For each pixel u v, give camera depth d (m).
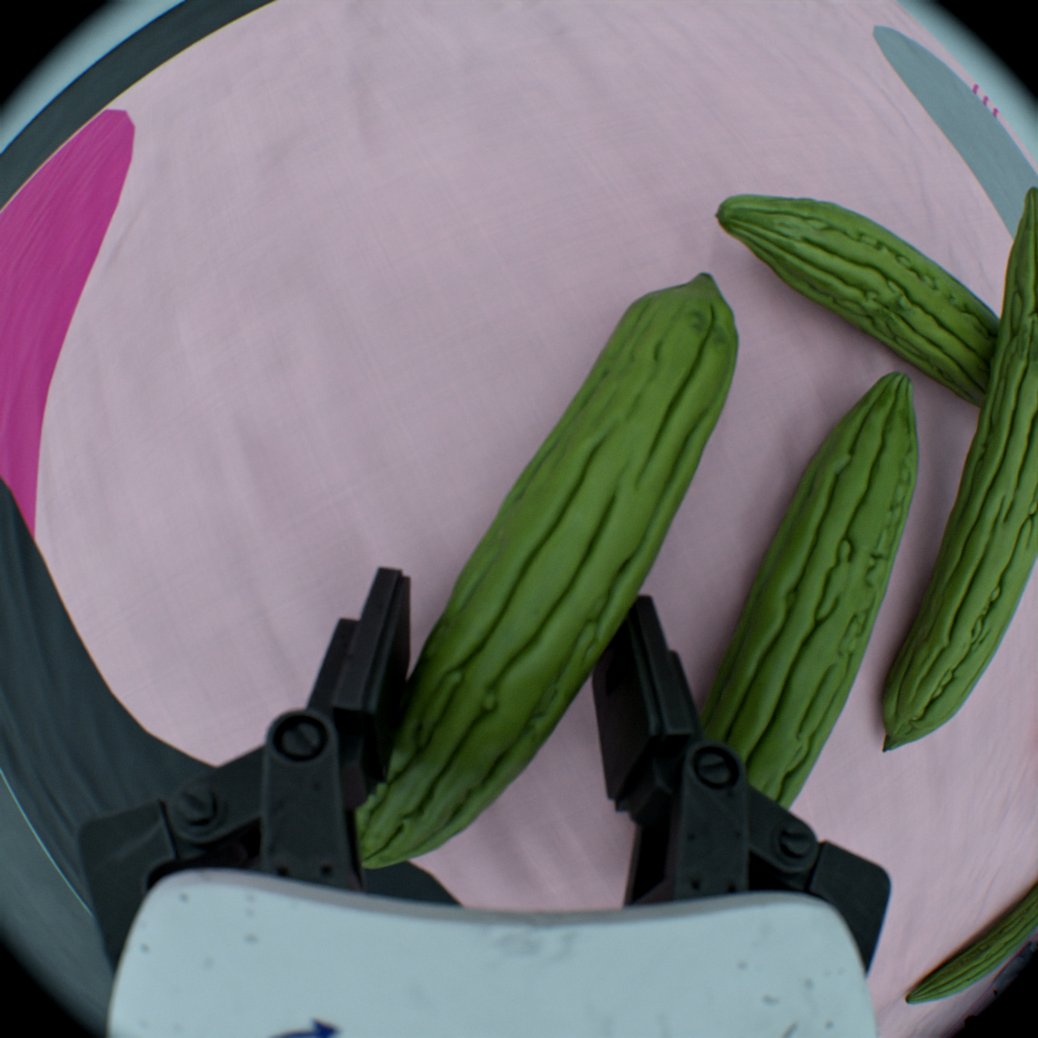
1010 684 0.137
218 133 0.126
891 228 0.133
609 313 0.131
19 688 0.126
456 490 0.130
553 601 0.093
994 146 0.136
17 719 0.126
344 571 0.130
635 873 0.075
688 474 0.103
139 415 0.127
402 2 0.127
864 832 0.136
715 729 0.110
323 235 0.128
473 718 0.094
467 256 0.130
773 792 0.097
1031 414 0.082
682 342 0.098
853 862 0.062
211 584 0.129
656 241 0.131
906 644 0.126
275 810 0.057
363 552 0.130
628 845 0.133
